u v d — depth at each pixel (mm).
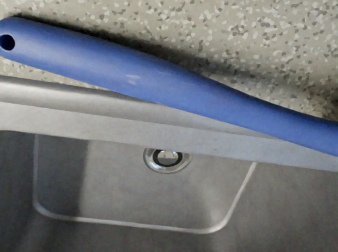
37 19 155
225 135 189
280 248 371
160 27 158
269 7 153
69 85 173
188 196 478
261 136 189
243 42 162
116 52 146
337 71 171
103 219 502
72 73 149
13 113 180
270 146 194
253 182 446
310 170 339
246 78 173
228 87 147
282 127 142
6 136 308
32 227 463
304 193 344
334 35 161
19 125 184
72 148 428
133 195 475
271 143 193
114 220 504
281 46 163
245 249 444
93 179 458
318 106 182
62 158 437
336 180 304
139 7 153
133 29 158
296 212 352
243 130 186
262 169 428
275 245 381
